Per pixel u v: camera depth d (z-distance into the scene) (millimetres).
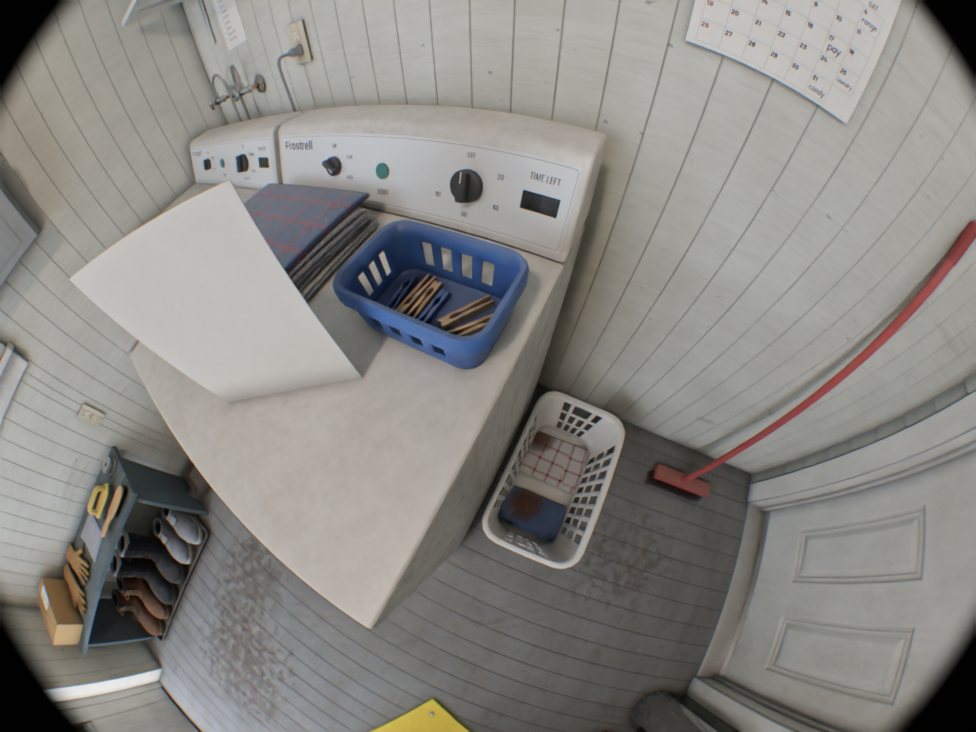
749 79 236
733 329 614
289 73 506
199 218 127
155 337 186
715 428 963
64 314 397
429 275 400
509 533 1026
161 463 914
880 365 386
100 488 503
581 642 800
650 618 825
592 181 380
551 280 414
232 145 547
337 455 291
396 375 339
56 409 395
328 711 594
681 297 633
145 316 163
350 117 425
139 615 533
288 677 648
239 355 246
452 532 498
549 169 358
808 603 498
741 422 857
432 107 423
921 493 275
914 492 302
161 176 593
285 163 521
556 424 1187
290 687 624
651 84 325
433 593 906
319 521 255
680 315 675
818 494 692
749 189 369
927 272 196
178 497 851
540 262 432
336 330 371
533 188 382
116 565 545
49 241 278
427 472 286
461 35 363
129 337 371
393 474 284
